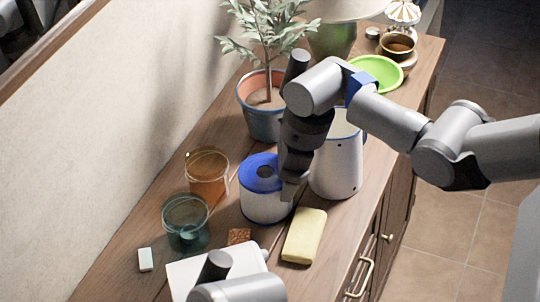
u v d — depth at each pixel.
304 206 1.422
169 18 1.383
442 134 1.016
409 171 1.967
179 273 1.108
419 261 2.361
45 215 1.156
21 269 1.125
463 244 2.406
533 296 0.645
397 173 1.725
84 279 1.300
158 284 1.290
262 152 1.538
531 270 0.676
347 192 1.422
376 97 1.122
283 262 1.322
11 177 1.042
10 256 1.087
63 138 1.150
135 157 1.407
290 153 1.256
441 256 2.374
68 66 1.109
